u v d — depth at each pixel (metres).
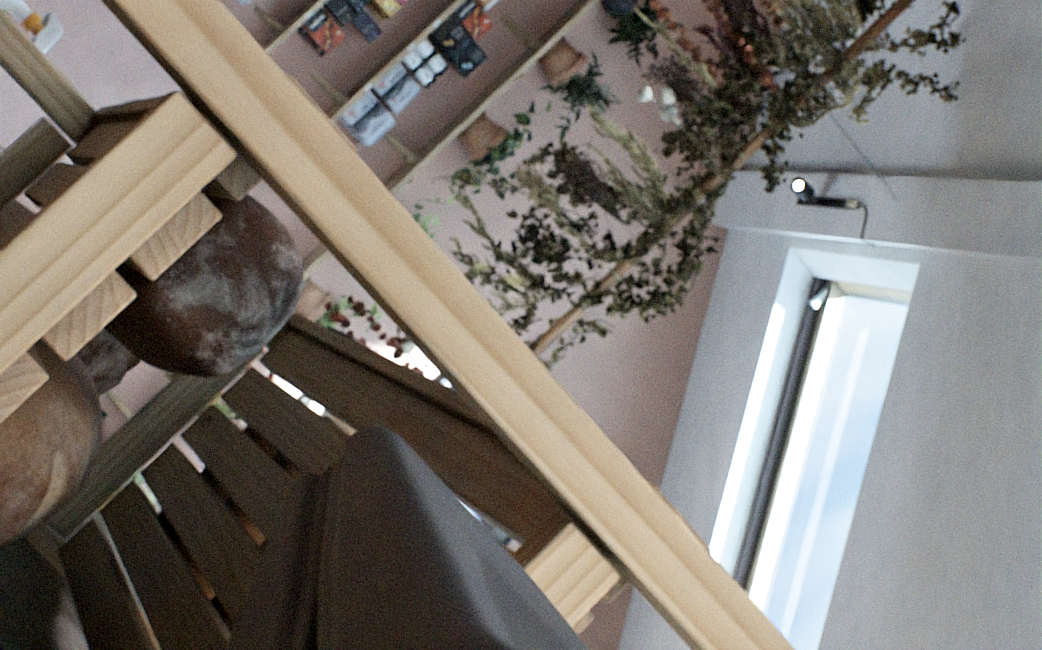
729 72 7.037
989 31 7.211
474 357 0.903
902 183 7.362
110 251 0.855
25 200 8.095
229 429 1.789
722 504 8.399
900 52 7.846
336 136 0.874
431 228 8.626
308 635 0.073
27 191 1.821
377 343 8.603
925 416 6.974
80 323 0.888
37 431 1.047
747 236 8.830
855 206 7.639
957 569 6.539
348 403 1.563
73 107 1.867
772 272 8.485
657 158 8.913
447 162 8.619
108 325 1.080
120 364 1.445
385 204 0.884
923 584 6.717
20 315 0.846
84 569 1.756
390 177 8.549
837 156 8.157
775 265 8.473
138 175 0.856
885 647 6.852
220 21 0.854
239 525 1.510
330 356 1.735
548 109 8.572
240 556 1.436
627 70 8.829
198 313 0.988
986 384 6.646
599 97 8.604
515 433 0.913
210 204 0.900
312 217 0.875
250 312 0.999
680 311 9.020
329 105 8.437
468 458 1.246
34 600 1.609
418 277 0.892
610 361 8.940
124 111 1.578
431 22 8.348
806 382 8.341
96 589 1.666
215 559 1.477
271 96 0.864
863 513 7.226
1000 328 6.649
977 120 7.136
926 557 6.741
